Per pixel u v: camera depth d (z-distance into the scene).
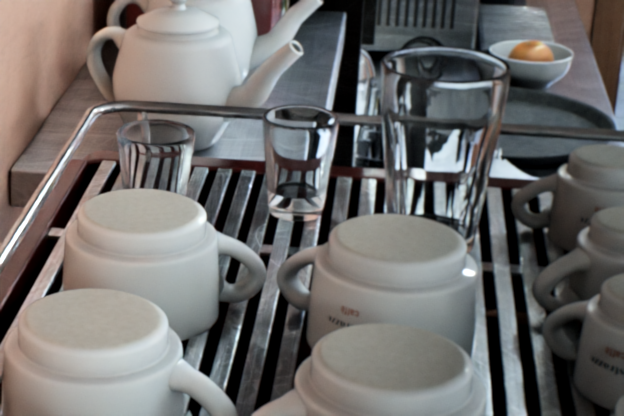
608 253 0.798
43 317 0.696
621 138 0.955
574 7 3.215
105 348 0.668
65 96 1.309
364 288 0.752
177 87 1.141
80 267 0.800
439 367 0.648
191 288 0.794
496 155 2.335
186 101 1.143
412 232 0.781
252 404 0.738
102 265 0.789
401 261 0.749
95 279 0.793
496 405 1.050
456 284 0.754
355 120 0.989
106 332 0.681
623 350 0.718
